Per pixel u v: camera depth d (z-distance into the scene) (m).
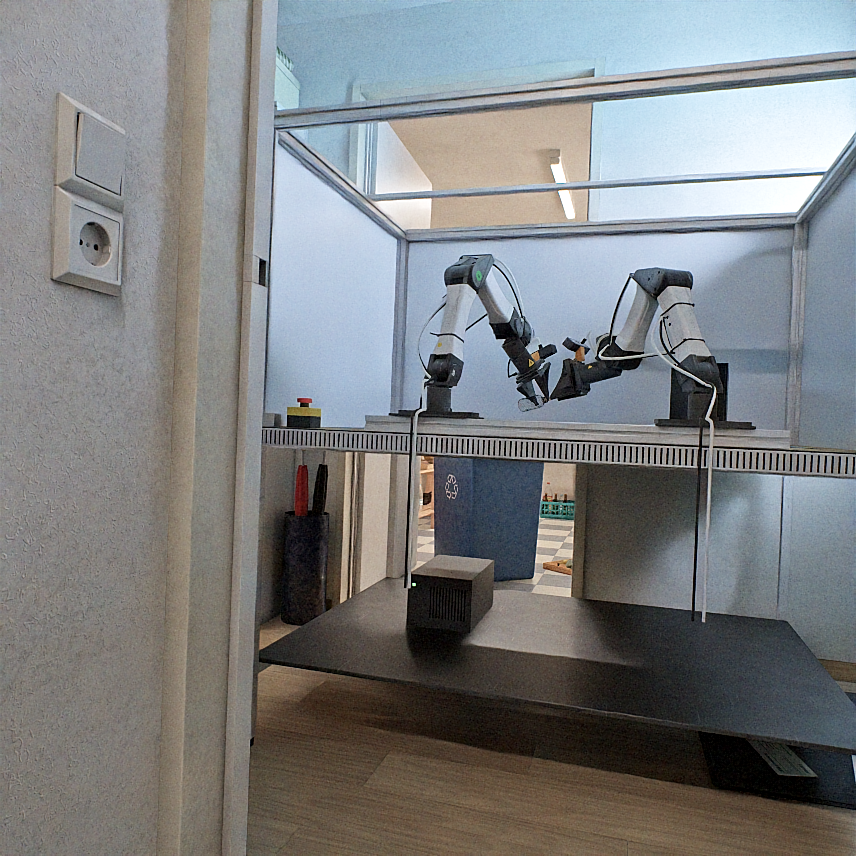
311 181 2.088
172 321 0.754
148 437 0.724
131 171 0.684
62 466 0.617
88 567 0.651
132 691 0.717
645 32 2.679
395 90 2.975
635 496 2.686
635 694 1.677
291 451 3.068
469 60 2.881
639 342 1.816
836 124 2.489
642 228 2.552
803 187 2.519
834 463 1.375
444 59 2.912
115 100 0.660
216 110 0.765
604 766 1.777
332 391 2.294
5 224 0.552
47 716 0.612
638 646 2.053
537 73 2.789
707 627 2.285
